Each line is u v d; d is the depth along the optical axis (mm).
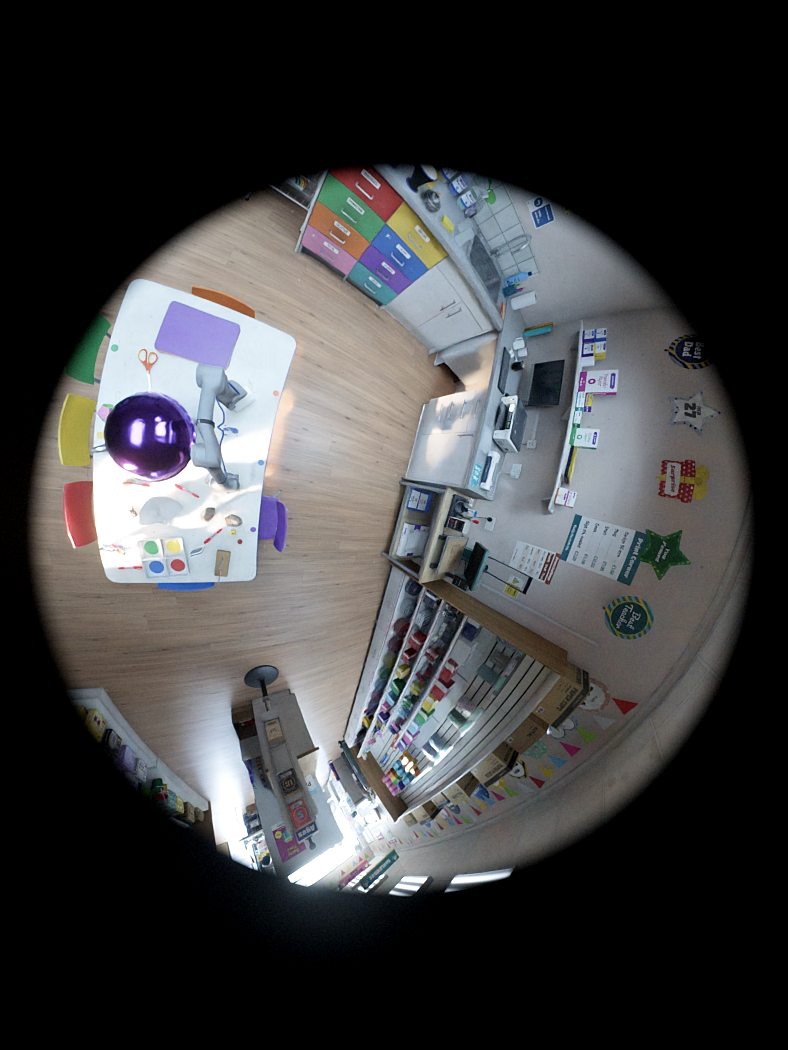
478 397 1417
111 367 317
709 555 571
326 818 1259
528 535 1616
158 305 329
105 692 711
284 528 1030
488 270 951
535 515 1574
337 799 3542
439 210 511
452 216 562
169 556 658
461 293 996
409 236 639
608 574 1088
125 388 378
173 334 409
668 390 698
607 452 1105
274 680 1863
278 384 753
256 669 1681
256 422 758
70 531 357
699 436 591
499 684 1471
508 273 966
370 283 1051
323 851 911
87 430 368
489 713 1625
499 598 1780
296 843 921
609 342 946
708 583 560
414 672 2103
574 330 1144
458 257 715
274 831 969
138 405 359
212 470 470
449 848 1282
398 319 1464
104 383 320
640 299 614
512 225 594
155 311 333
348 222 584
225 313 492
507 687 1550
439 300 1112
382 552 2347
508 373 1429
